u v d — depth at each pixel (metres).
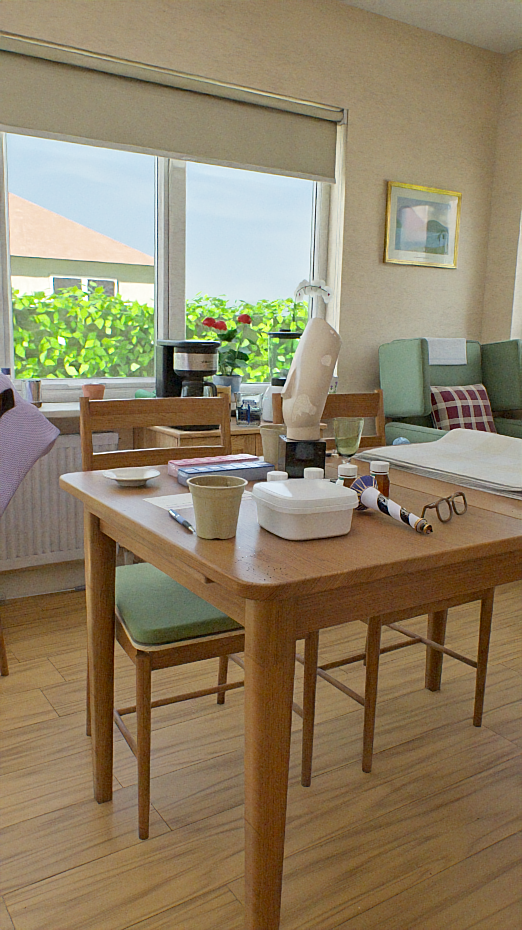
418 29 3.538
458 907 1.412
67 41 2.696
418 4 3.290
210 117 3.087
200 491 1.117
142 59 2.853
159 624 1.519
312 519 1.133
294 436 1.615
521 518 1.314
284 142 3.294
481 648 2.011
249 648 1.046
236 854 1.536
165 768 1.826
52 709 2.088
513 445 1.858
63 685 2.227
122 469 1.557
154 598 1.662
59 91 2.750
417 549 1.113
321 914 1.386
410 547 1.122
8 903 1.394
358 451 1.981
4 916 1.363
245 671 1.061
